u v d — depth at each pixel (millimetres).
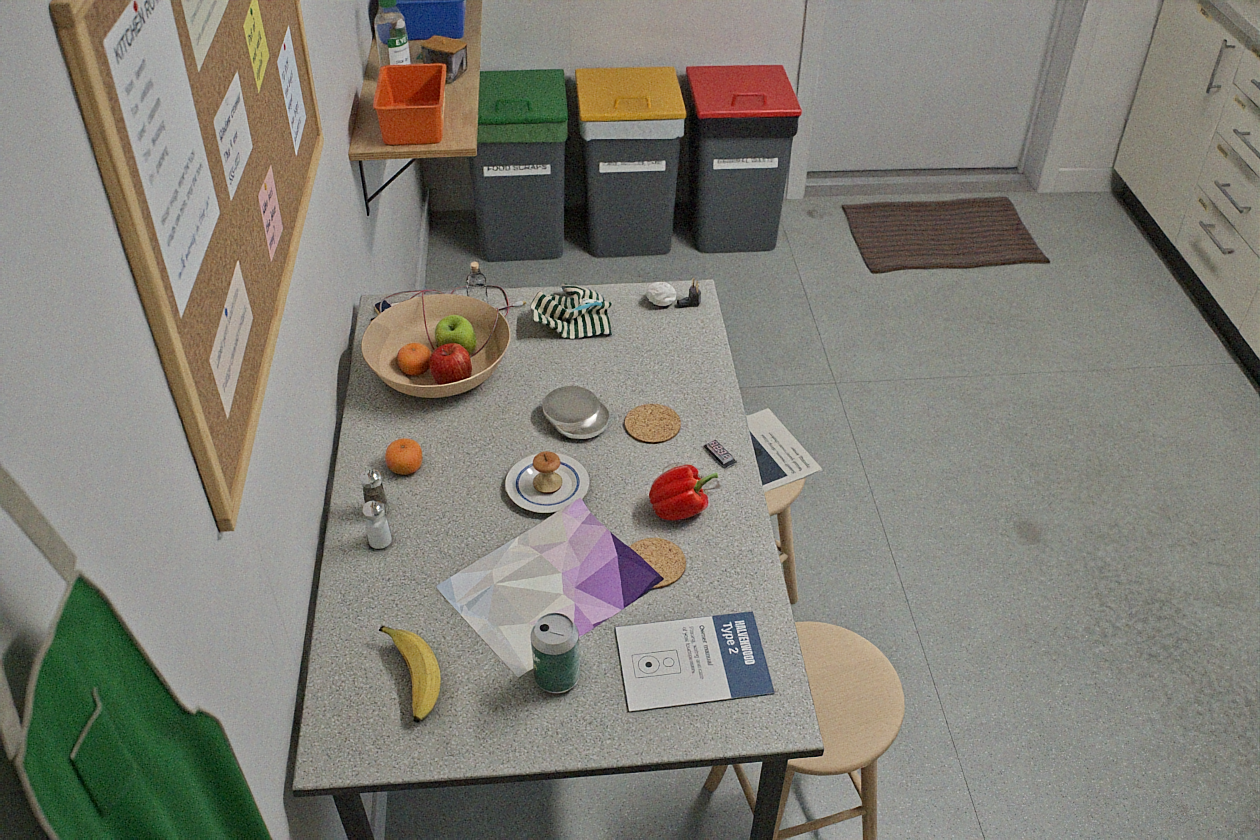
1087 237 3916
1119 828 2277
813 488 2971
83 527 908
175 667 1110
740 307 3539
